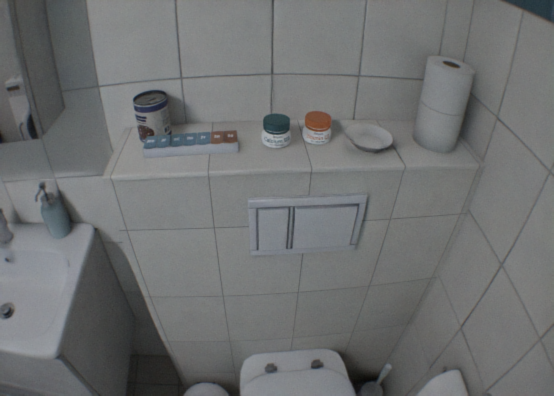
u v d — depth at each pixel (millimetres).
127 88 792
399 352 1261
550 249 538
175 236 815
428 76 722
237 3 699
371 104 871
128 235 803
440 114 733
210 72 792
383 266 943
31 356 673
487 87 719
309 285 962
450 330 908
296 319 1063
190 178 721
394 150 786
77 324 829
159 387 1431
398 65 809
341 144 798
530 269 595
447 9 720
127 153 762
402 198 800
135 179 706
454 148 804
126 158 747
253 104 851
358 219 809
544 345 522
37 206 976
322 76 819
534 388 523
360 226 824
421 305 1097
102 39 711
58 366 723
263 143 789
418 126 796
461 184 790
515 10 564
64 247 938
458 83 678
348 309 1057
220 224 802
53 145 858
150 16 696
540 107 549
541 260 563
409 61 803
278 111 867
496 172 718
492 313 718
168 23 711
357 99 861
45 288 973
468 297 829
